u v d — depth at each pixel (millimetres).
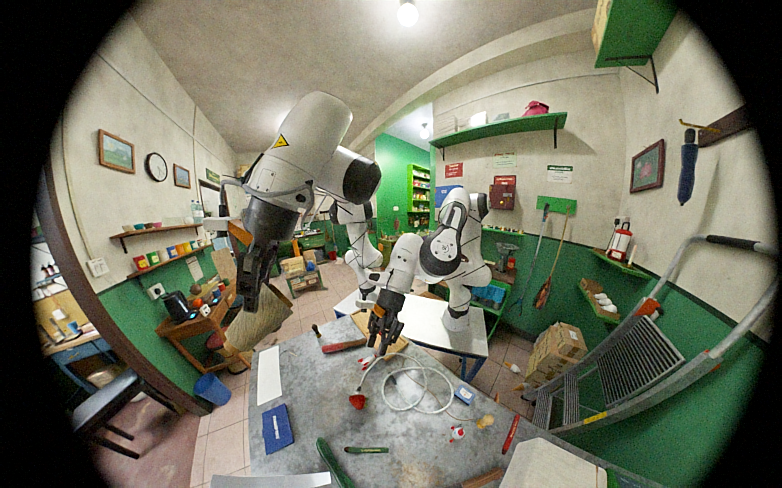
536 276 1010
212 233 1596
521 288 1139
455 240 305
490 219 1243
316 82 836
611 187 400
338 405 250
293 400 231
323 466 110
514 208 1039
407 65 789
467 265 591
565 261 792
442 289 1961
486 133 923
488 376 874
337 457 134
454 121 1019
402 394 292
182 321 321
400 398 285
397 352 429
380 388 311
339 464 122
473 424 203
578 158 519
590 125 354
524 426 162
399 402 274
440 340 629
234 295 871
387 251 2833
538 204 862
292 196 134
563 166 625
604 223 501
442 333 672
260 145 1660
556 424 326
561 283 838
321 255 3311
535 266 1005
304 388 272
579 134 442
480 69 632
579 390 341
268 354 340
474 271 563
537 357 764
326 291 2183
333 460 124
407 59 713
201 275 728
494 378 845
